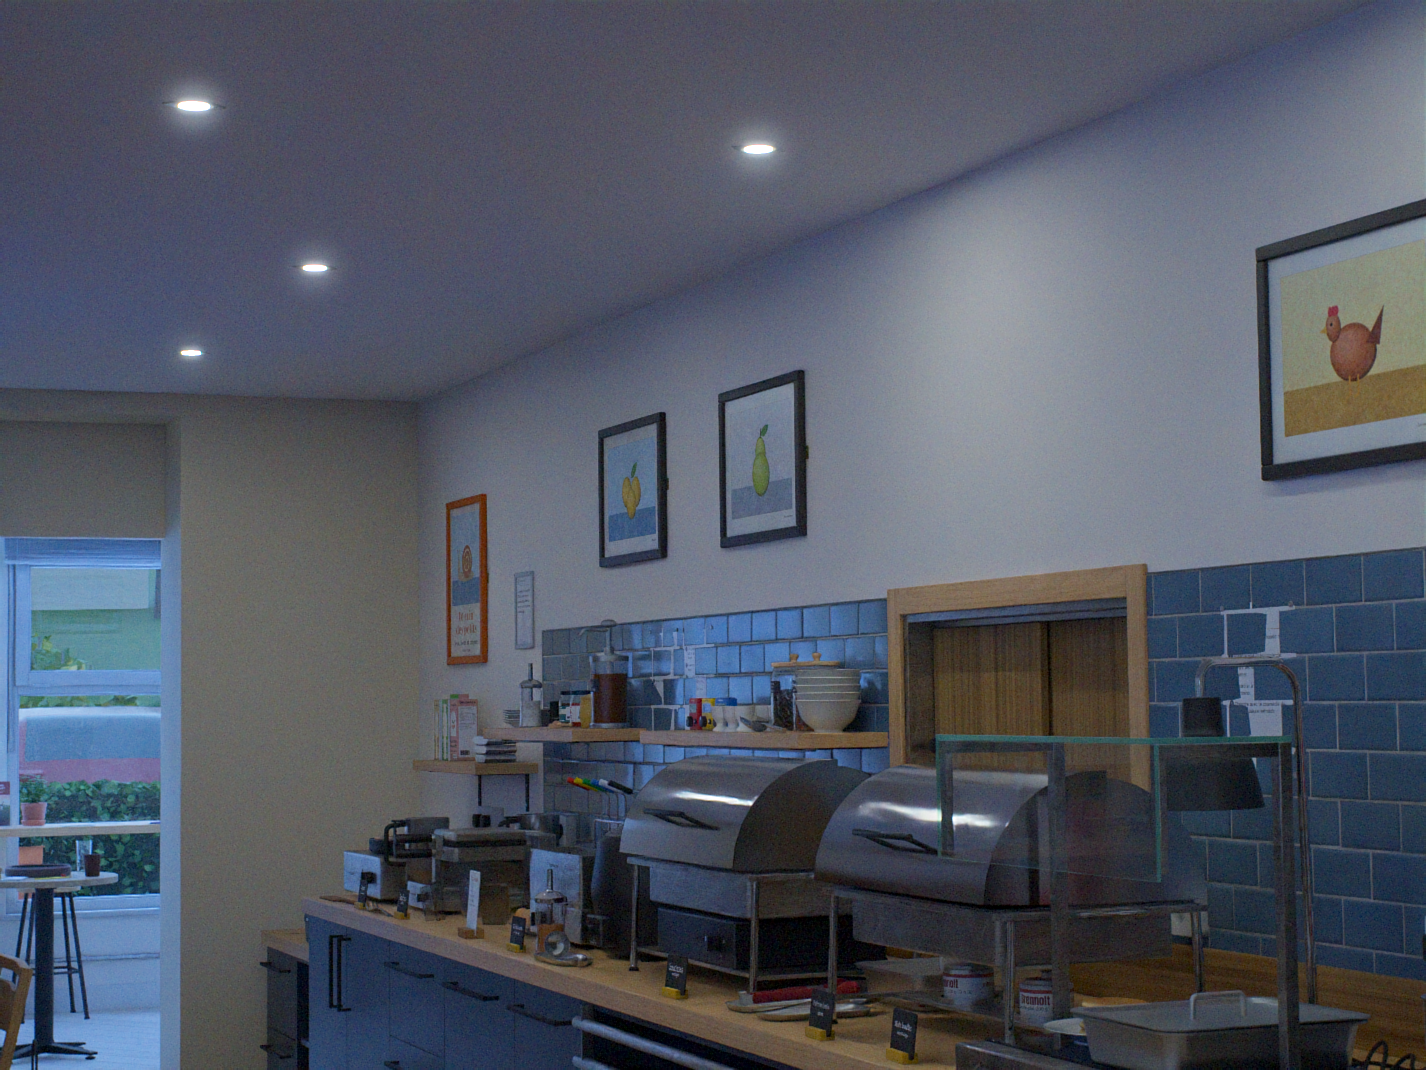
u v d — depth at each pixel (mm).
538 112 4654
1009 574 5050
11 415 8695
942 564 5317
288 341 7542
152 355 7806
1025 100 4610
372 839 7342
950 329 5297
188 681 8714
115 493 8959
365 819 8915
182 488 8749
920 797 4142
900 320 5514
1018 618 5149
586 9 3967
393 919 6575
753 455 6224
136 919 12407
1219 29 4137
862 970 4752
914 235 5457
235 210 5540
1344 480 4044
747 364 6297
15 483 8832
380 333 7402
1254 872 4251
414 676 9015
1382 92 3968
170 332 7332
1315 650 4100
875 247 5633
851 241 5749
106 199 5404
